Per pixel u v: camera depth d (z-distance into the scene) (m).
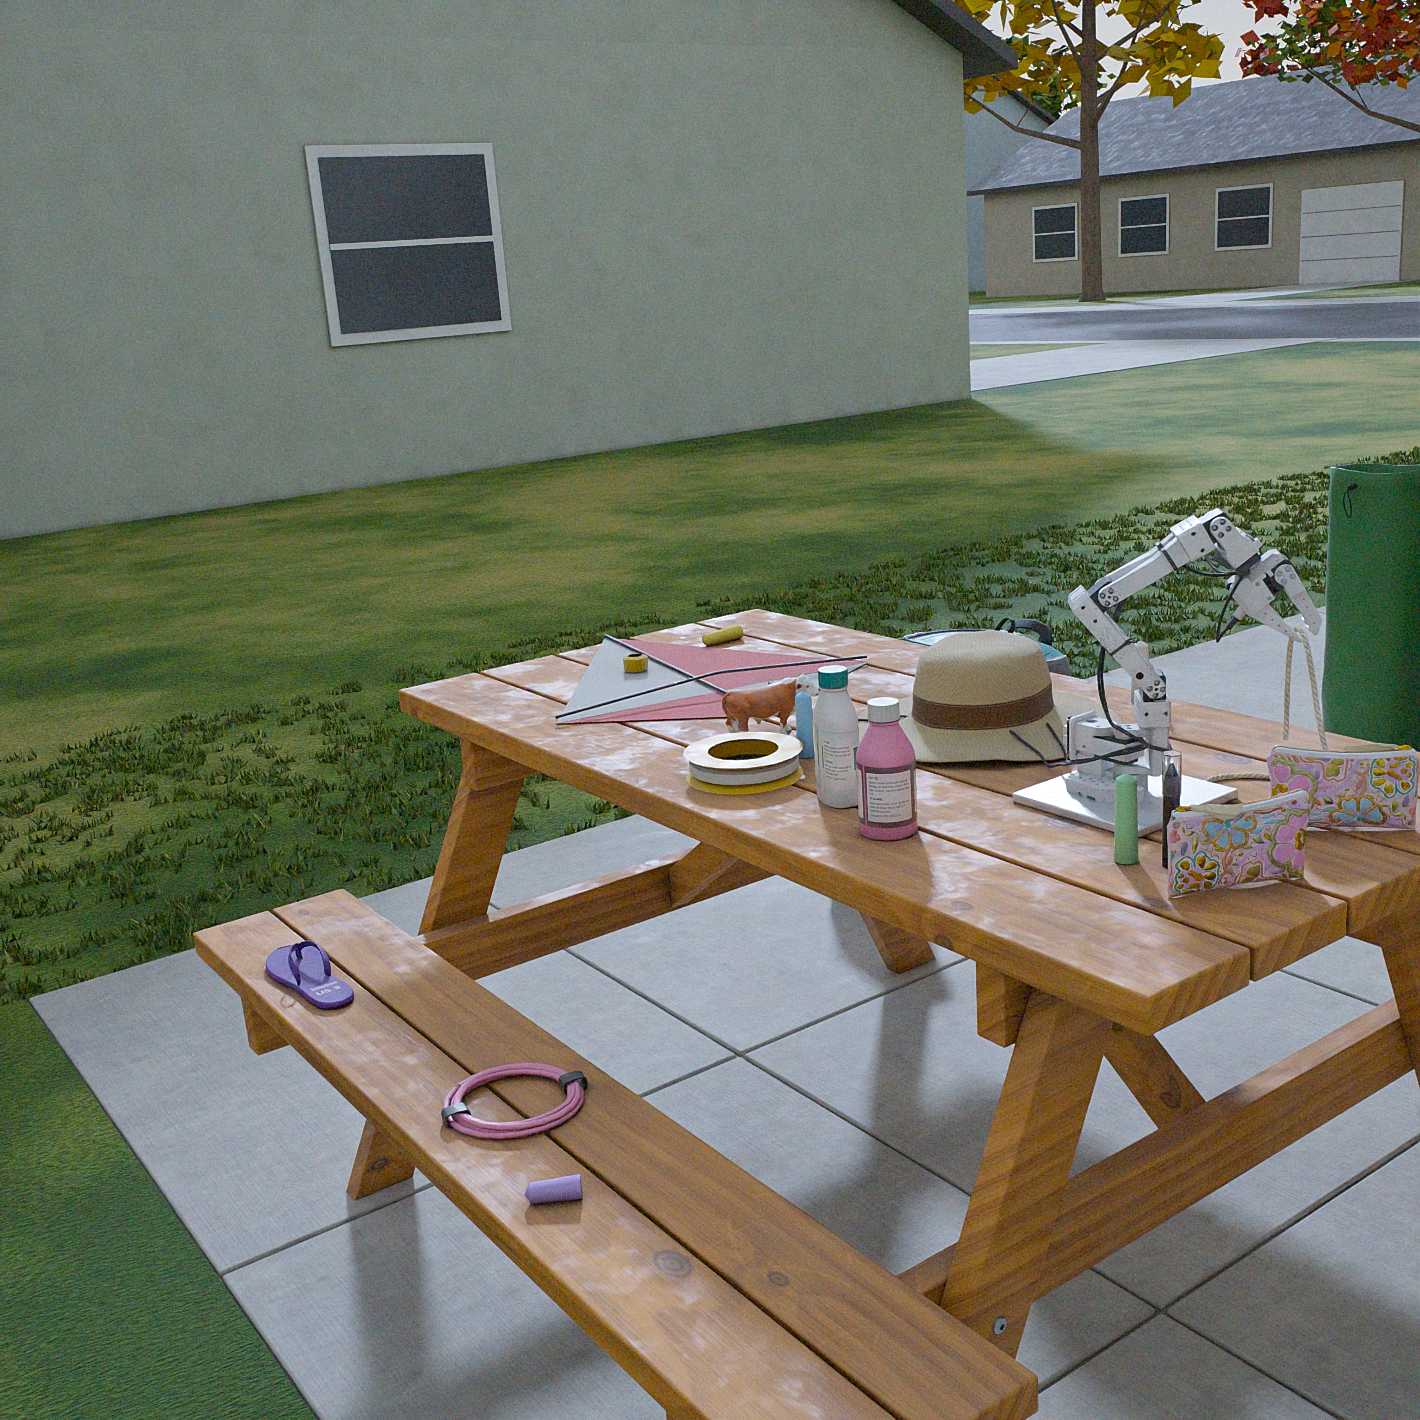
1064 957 1.373
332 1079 1.923
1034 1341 1.979
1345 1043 1.861
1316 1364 1.903
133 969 3.301
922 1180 2.341
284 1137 2.593
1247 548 1.627
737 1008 2.928
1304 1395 1.861
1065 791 1.757
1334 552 3.666
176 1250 2.305
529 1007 2.994
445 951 2.363
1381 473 3.735
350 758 4.677
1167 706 1.684
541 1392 1.953
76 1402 1.998
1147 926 1.423
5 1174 2.545
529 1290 2.152
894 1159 2.401
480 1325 2.087
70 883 3.819
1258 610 1.653
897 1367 1.318
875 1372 1.314
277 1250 2.292
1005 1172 1.456
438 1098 1.812
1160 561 1.643
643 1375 1.359
